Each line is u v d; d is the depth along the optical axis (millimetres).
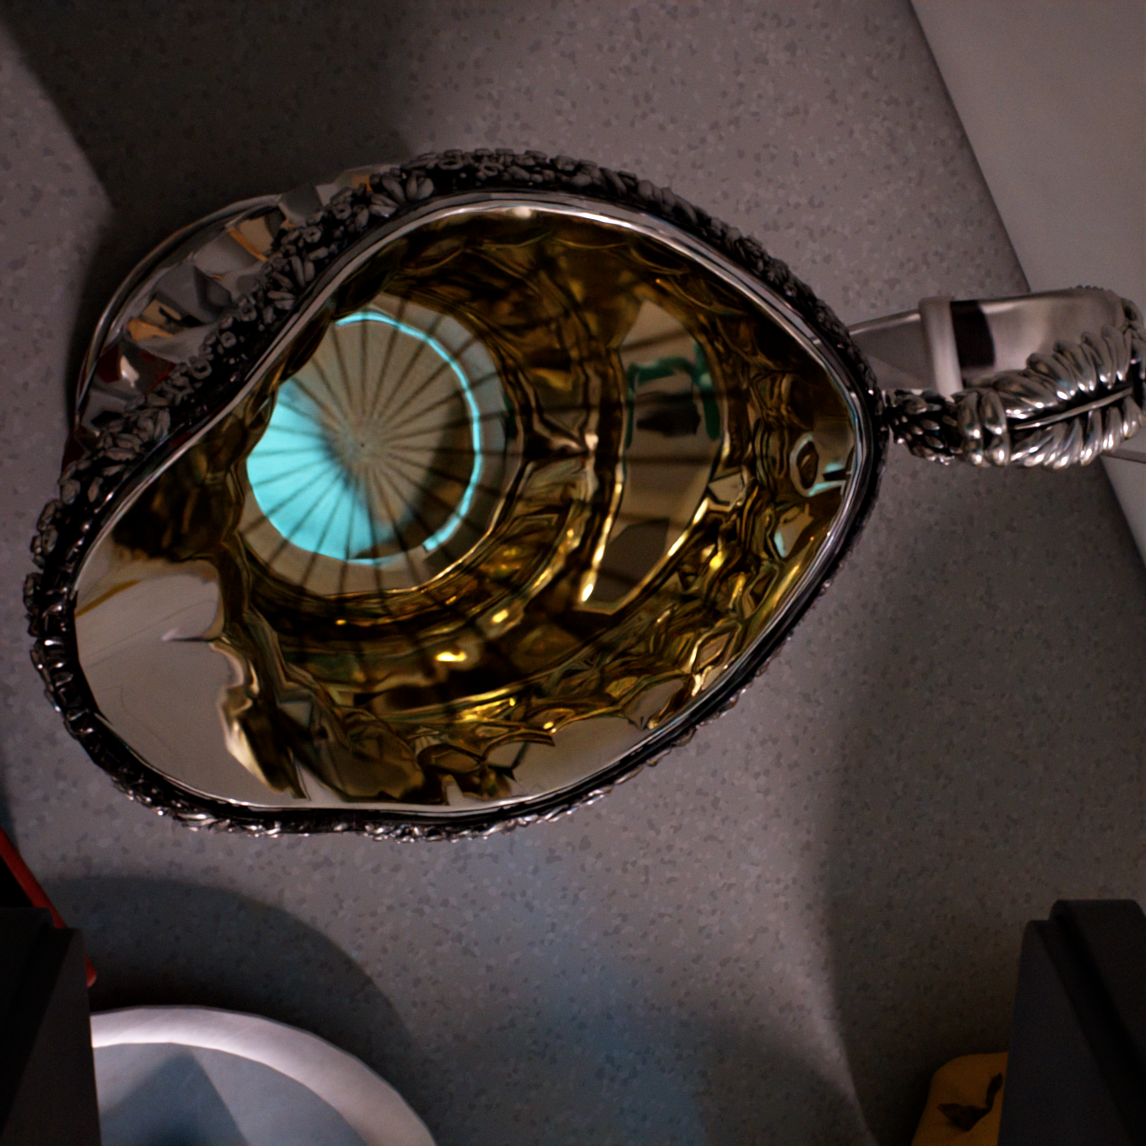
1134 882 433
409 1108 347
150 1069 333
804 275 366
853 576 384
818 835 391
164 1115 336
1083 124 344
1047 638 409
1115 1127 120
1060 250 372
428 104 327
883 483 383
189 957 336
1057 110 348
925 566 391
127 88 305
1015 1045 143
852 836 395
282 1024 333
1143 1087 122
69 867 323
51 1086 125
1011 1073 144
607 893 371
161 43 306
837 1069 405
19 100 298
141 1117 334
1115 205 350
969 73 362
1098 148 345
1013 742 410
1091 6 324
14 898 306
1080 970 133
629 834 371
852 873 397
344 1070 342
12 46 296
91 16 300
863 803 395
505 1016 366
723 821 380
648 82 345
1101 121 340
